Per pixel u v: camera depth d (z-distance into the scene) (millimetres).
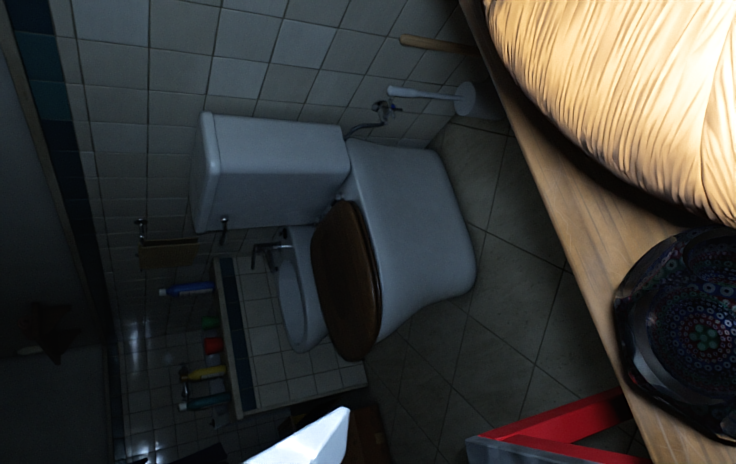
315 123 1318
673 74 93
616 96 110
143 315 2707
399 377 1967
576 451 371
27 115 1054
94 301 2295
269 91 1197
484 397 1495
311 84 1212
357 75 1224
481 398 1508
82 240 1687
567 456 359
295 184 1301
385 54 1176
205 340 2082
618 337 203
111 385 3003
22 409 2772
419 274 1326
